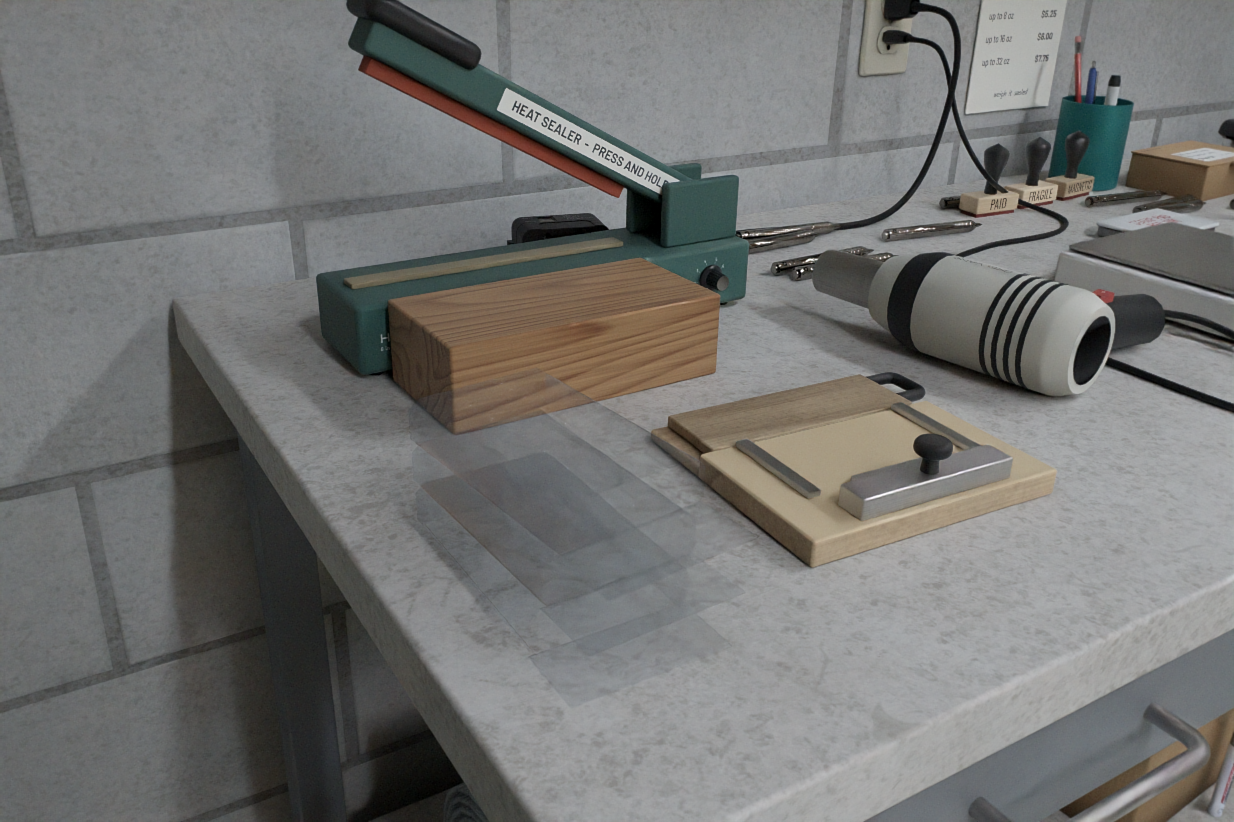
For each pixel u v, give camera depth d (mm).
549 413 688
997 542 555
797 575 524
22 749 969
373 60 684
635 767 404
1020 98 1338
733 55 1097
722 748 414
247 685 1068
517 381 664
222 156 873
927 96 1259
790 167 1190
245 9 842
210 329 812
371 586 511
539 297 715
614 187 817
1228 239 951
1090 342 699
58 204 823
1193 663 566
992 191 1167
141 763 1038
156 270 877
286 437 649
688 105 1090
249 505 935
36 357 854
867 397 681
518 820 394
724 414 654
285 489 636
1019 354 705
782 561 535
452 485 599
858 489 544
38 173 808
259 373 737
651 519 570
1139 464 639
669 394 719
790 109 1161
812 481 578
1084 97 1317
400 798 1231
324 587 1072
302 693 996
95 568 945
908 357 788
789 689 446
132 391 903
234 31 844
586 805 386
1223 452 656
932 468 560
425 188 974
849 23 1161
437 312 684
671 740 417
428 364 665
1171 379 760
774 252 1028
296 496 614
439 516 568
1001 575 527
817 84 1168
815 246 1049
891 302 774
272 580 936
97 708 993
